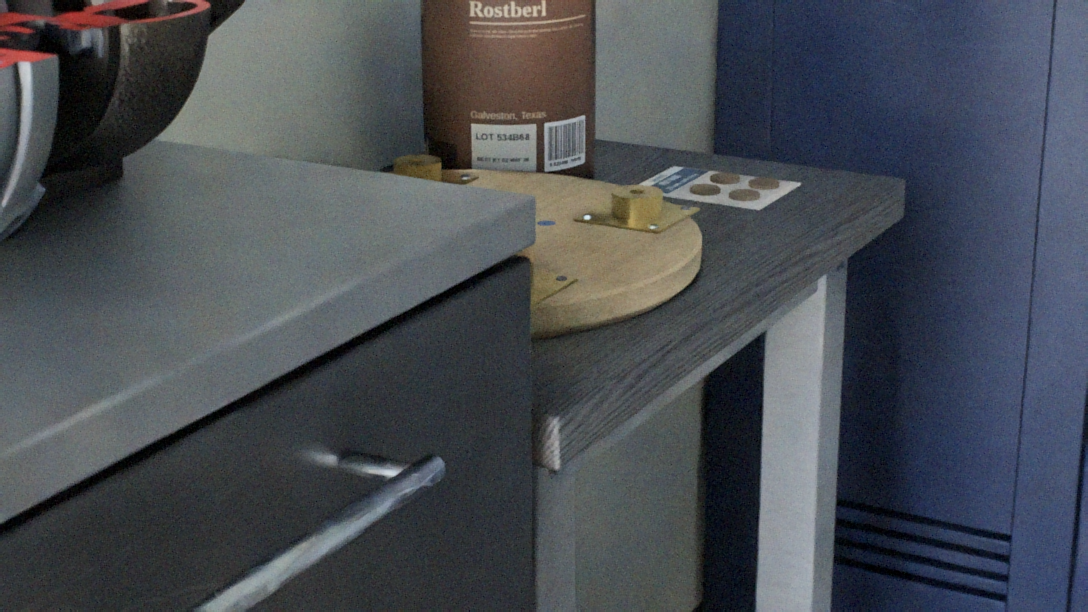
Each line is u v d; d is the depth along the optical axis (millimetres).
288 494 763
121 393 663
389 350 812
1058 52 1750
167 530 698
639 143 1823
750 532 2056
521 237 894
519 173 1318
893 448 1945
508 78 1323
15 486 622
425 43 1356
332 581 801
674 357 1070
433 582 875
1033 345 1841
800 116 1892
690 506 2072
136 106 816
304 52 1333
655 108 1842
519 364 916
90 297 760
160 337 716
